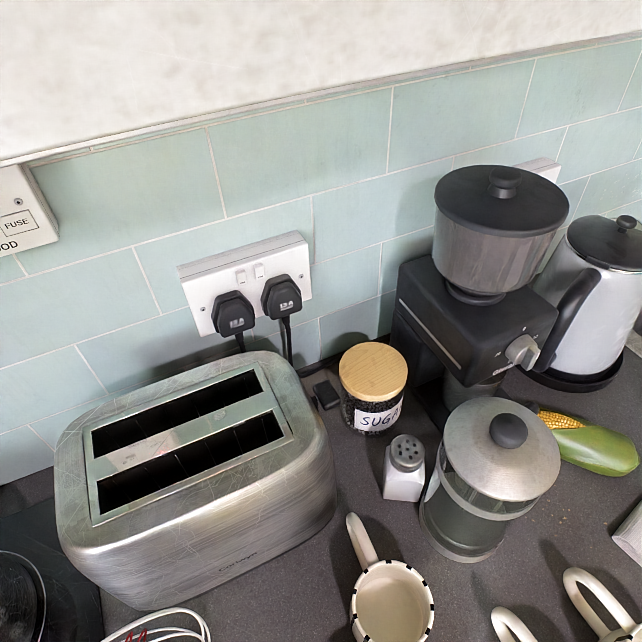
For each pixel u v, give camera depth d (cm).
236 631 45.1
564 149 62.7
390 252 60.8
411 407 63.6
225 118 39.4
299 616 45.9
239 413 42.0
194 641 44.6
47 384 49.9
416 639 43.4
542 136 58.9
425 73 14.0
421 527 51.7
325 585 47.9
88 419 42.3
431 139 51.1
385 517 52.8
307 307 60.8
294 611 46.2
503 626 42.6
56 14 6.8
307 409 42.2
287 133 43.0
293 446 39.4
